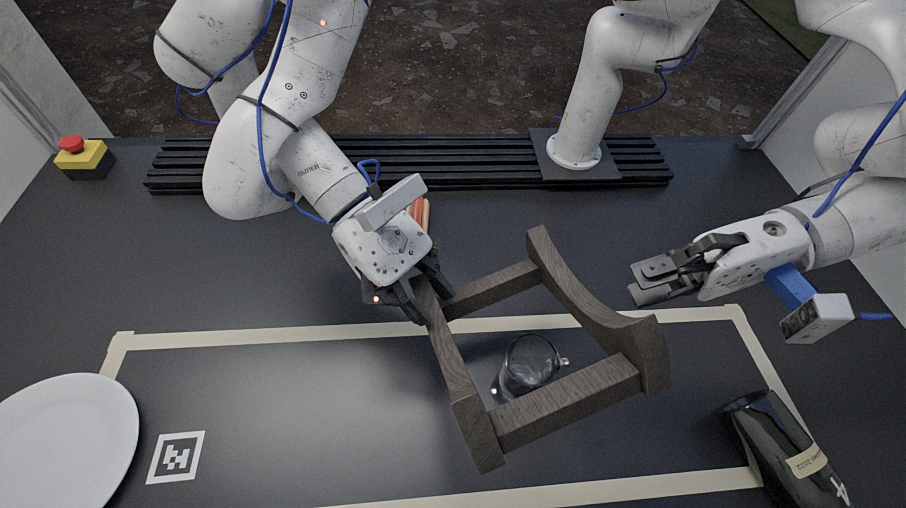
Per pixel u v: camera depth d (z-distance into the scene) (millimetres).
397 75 2523
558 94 2499
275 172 521
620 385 403
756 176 1011
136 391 628
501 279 601
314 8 455
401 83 2474
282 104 468
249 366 661
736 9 3394
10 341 663
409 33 2843
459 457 599
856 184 437
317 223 844
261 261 781
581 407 402
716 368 705
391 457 594
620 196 942
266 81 411
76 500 534
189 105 2232
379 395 645
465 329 721
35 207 827
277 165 538
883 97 798
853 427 658
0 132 805
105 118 2129
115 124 2105
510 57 2728
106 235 797
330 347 688
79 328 682
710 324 755
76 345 665
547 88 2532
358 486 570
